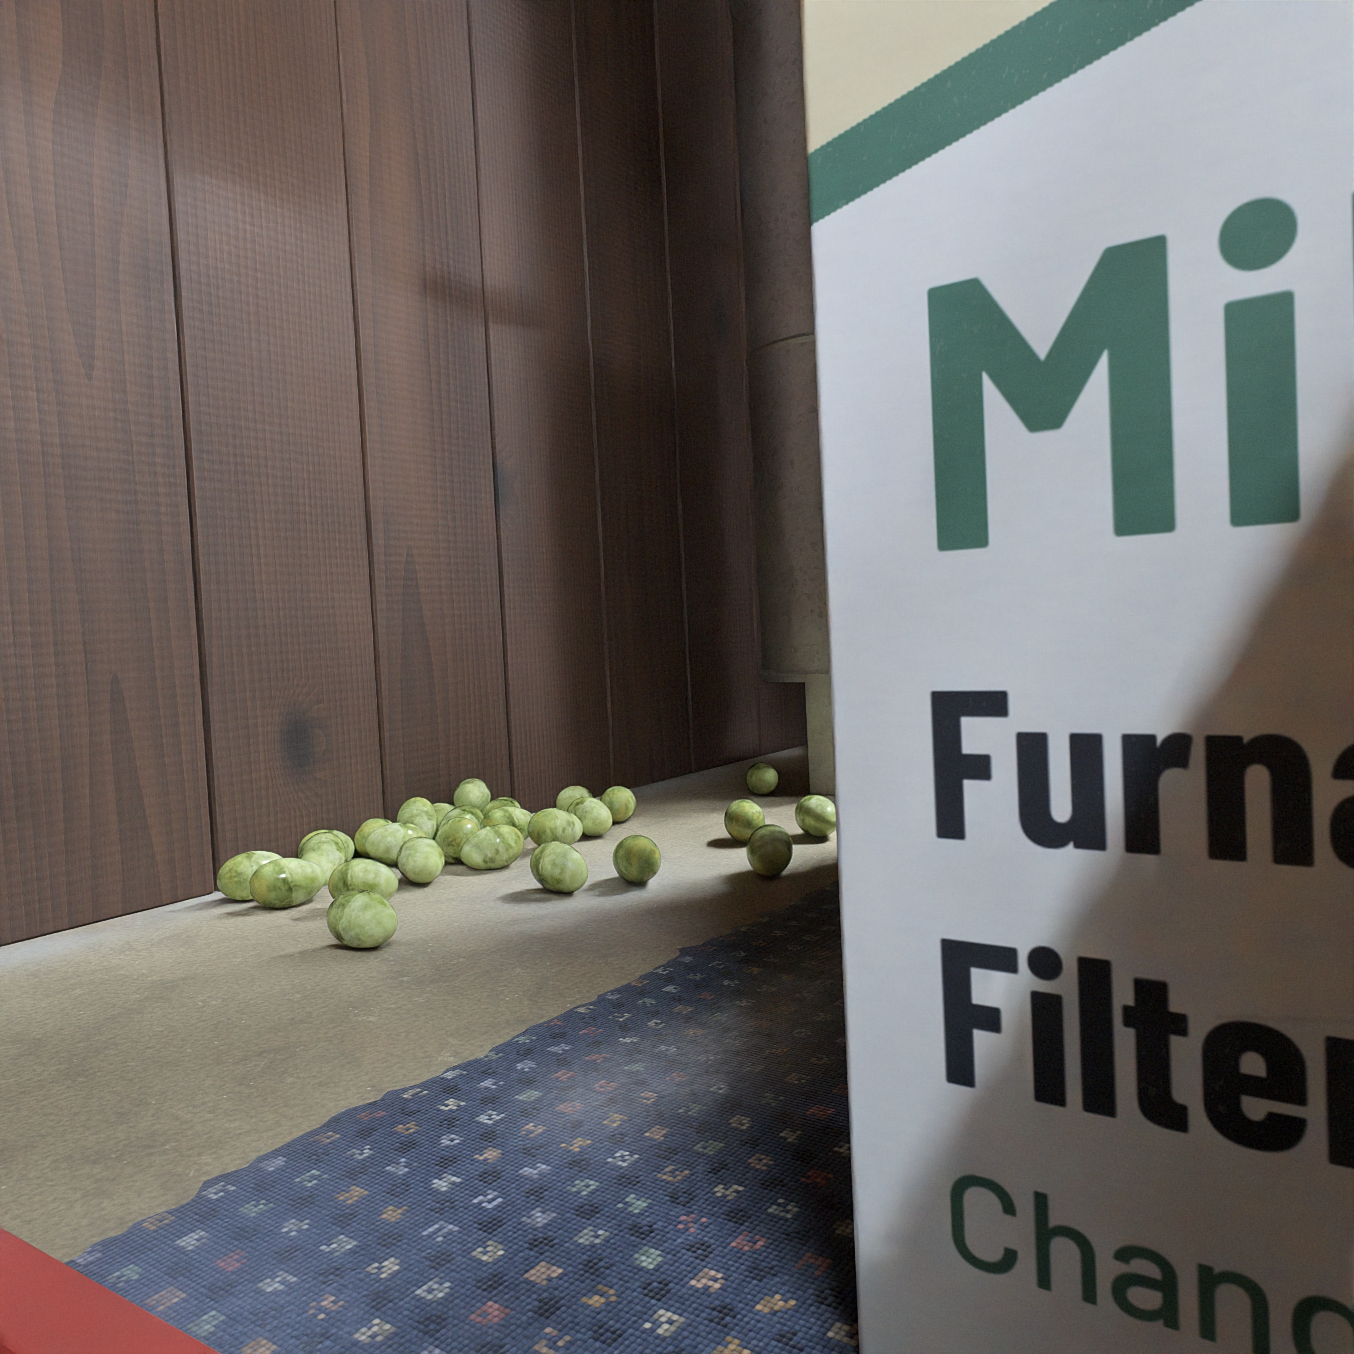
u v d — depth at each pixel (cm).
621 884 91.9
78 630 86.8
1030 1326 28.2
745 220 135.6
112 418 89.3
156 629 92.0
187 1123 49.9
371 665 110.4
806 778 147.1
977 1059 28.6
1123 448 25.6
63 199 86.4
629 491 146.2
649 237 151.0
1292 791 24.0
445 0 120.3
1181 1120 25.8
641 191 149.6
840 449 29.8
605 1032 57.5
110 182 89.5
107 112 89.4
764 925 76.1
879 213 28.7
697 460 159.6
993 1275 28.7
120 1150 47.5
